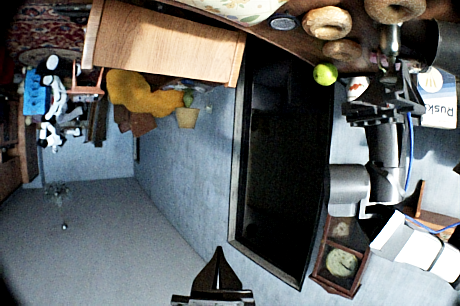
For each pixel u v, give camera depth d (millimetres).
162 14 346
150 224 2993
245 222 3404
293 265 2208
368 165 234
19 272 1126
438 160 574
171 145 2840
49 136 1994
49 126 1884
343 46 319
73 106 3680
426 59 203
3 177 1881
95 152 4796
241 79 1623
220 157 1844
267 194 3733
